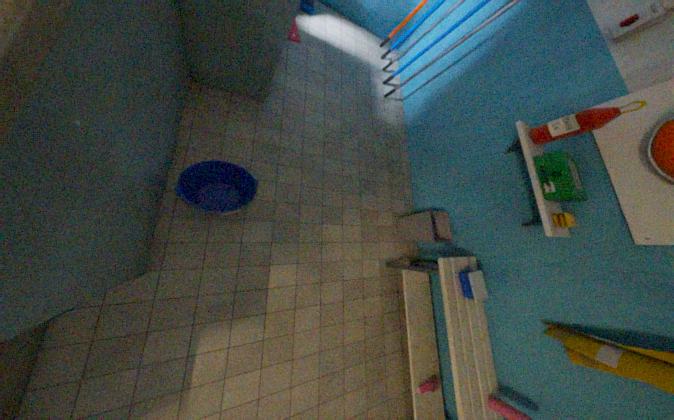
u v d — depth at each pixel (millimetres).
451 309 1020
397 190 1659
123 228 573
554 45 1073
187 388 810
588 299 866
